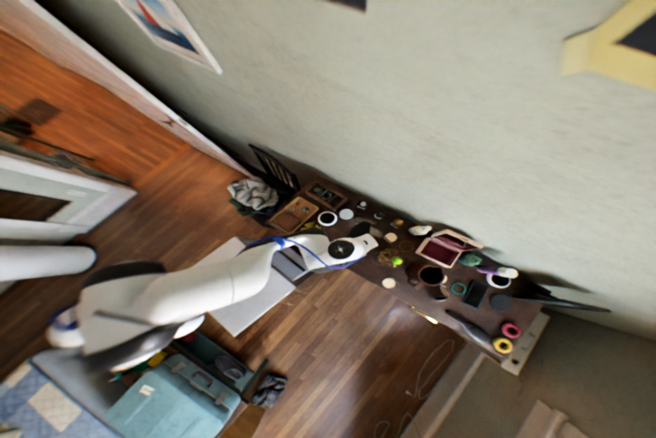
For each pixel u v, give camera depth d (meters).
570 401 0.908
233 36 0.443
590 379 0.909
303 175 1.334
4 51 2.624
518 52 0.228
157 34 0.581
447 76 0.291
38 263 1.485
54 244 1.805
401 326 1.619
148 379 1.015
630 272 0.498
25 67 2.533
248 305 0.885
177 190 2.005
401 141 0.482
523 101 0.271
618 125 0.243
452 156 0.440
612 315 0.825
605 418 0.797
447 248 0.940
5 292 1.774
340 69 0.377
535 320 1.159
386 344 1.587
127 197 1.966
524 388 1.078
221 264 0.359
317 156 0.868
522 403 1.038
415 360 1.552
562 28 0.195
